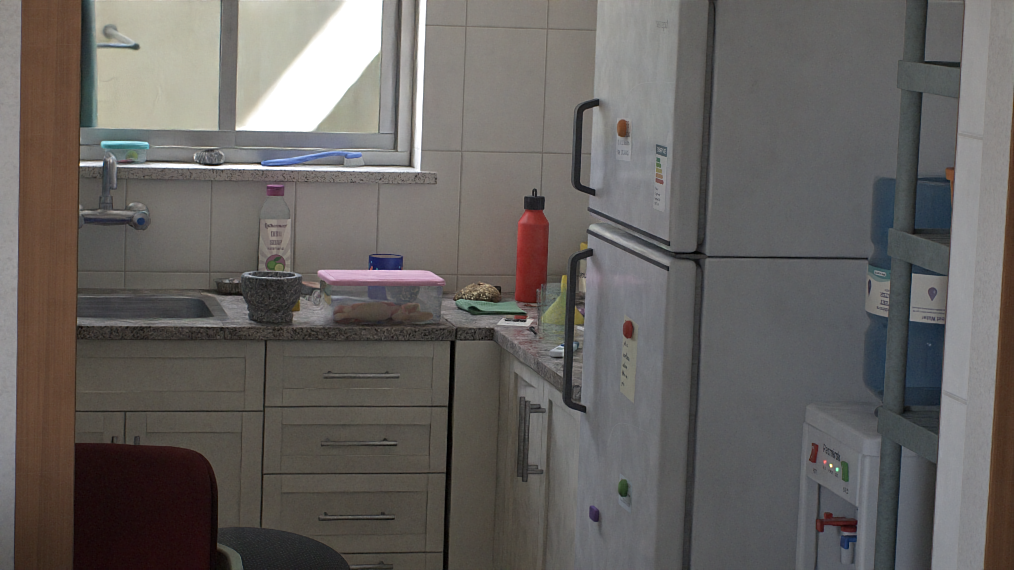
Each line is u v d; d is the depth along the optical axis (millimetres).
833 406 4311
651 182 4475
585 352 4916
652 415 4456
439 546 5809
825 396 4456
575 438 5094
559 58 6306
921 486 4078
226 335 5619
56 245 2629
